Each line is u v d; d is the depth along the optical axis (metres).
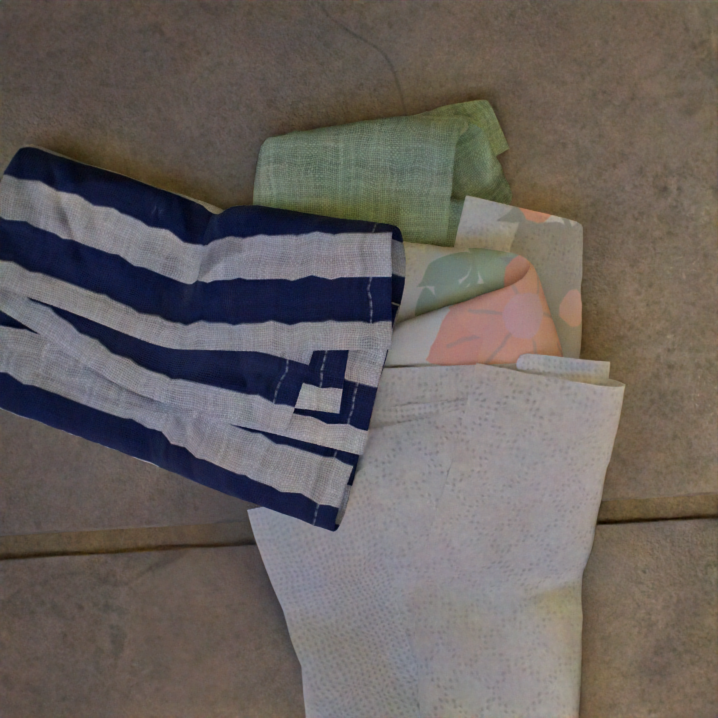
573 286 0.457
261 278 0.436
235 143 0.471
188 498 0.466
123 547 0.468
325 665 0.450
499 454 0.433
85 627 0.465
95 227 0.454
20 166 0.452
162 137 0.471
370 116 0.471
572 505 0.440
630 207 0.470
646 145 0.470
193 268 0.457
